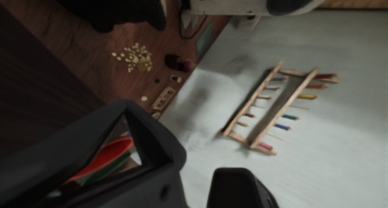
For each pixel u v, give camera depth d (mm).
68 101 55
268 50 351
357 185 243
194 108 409
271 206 52
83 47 107
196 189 361
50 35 86
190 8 166
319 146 275
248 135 334
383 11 272
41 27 80
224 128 361
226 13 153
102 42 117
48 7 77
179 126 419
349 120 264
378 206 229
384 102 249
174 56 208
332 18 306
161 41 187
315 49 308
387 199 226
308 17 326
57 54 95
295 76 315
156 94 293
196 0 151
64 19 86
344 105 271
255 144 281
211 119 381
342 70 281
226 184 67
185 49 271
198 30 257
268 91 333
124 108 51
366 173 242
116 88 171
